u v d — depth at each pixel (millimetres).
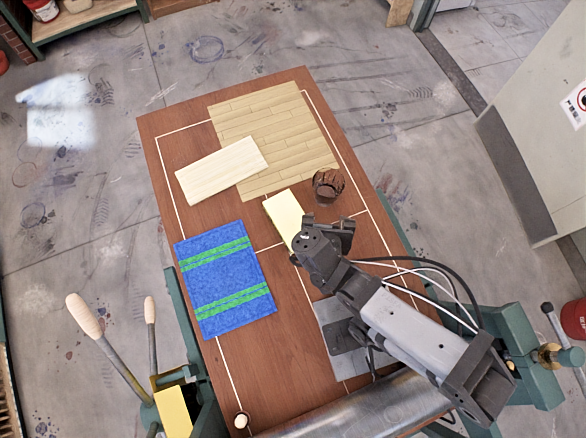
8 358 1474
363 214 894
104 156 1902
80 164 1880
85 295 1626
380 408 622
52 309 1593
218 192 904
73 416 1426
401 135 2006
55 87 2082
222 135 964
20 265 1663
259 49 2215
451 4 2352
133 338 1566
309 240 574
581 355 453
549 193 1562
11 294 1607
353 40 2273
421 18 2206
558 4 2621
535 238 1719
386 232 879
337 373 745
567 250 1734
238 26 2292
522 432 1452
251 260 839
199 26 2287
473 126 2054
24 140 1933
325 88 2110
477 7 2493
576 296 1693
